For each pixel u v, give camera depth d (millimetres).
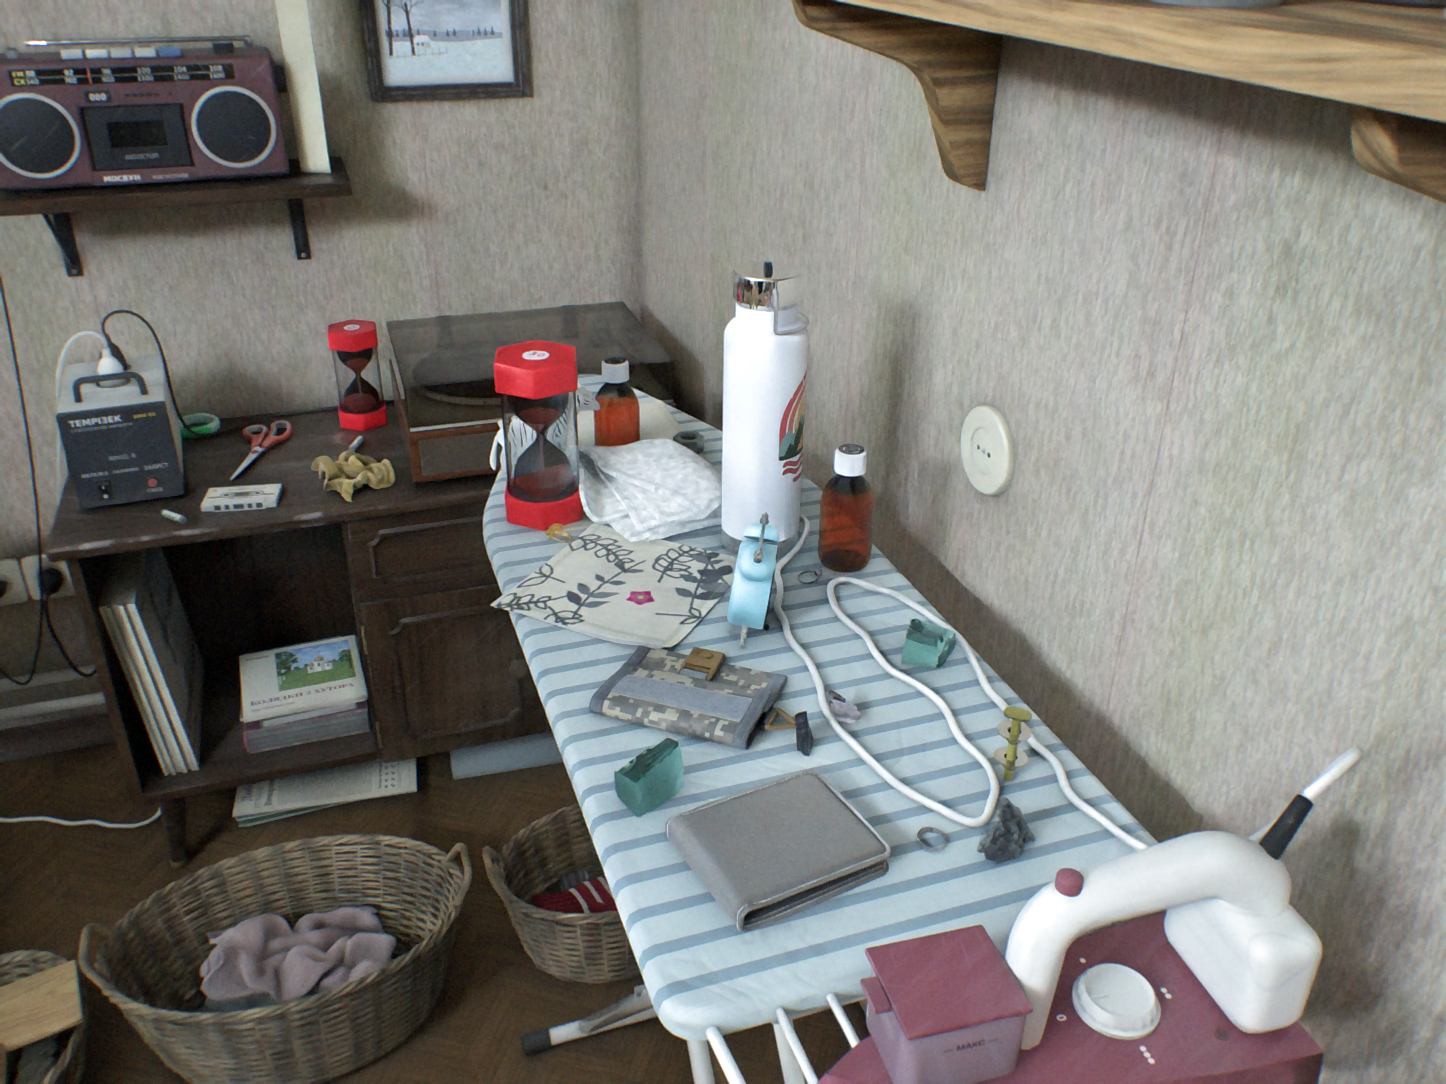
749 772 847
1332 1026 811
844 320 1384
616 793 826
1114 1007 623
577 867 1880
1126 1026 617
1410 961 740
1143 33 522
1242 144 771
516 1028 1690
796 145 1440
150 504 1729
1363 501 722
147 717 1851
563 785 2148
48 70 1609
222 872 1692
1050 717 1090
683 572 1089
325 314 2039
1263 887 597
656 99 1941
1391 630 716
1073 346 975
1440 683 689
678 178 1893
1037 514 1061
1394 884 743
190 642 2099
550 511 1150
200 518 1693
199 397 2032
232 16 1799
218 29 1801
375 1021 1576
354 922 1742
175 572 2102
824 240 1404
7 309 1842
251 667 2034
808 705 918
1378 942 762
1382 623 722
